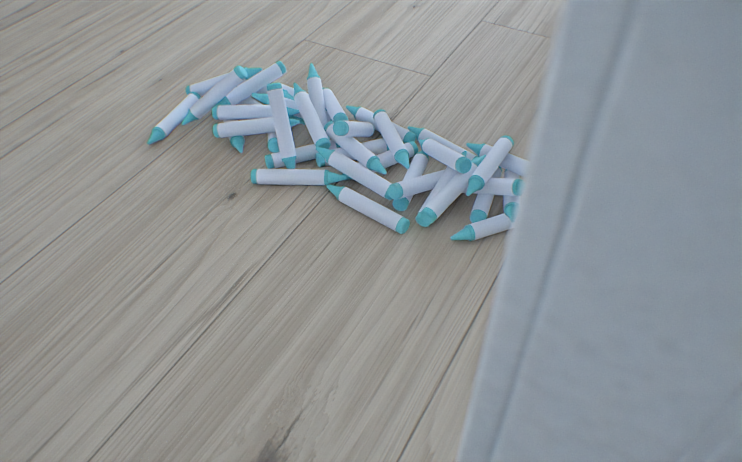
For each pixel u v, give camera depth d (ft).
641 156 0.355
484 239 1.986
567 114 0.383
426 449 1.500
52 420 1.550
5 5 3.088
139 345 1.704
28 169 2.219
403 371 1.650
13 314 1.776
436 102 2.514
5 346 1.701
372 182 2.070
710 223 0.360
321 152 2.142
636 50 0.320
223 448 1.501
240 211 2.072
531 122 2.421
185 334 1.730
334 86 2.593
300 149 2.220
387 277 1.875
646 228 0.384
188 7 3.078
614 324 0.447
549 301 0.465
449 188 1.985
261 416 1.559
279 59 2.741
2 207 2.082
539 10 3.062
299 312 1.784
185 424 1.543
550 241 0.455
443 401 1.589
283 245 1.966
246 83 2.377
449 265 1.909
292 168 2.172
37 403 1.582
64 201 2.104
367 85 2.599
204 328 1.744
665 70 0.319
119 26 2.943
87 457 1.484
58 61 2.725
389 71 2.675
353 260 1.922
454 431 1.533
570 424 0.549
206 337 1.723
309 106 2.265
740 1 0.284
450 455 1.490
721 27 0.294
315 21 2.981
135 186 2.158
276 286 1.850
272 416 1.559
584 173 0.383
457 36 2.884
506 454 0.634
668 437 0.496
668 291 0.406
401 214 2.064
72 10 3.053
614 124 0.351
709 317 0.403
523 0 3.136
